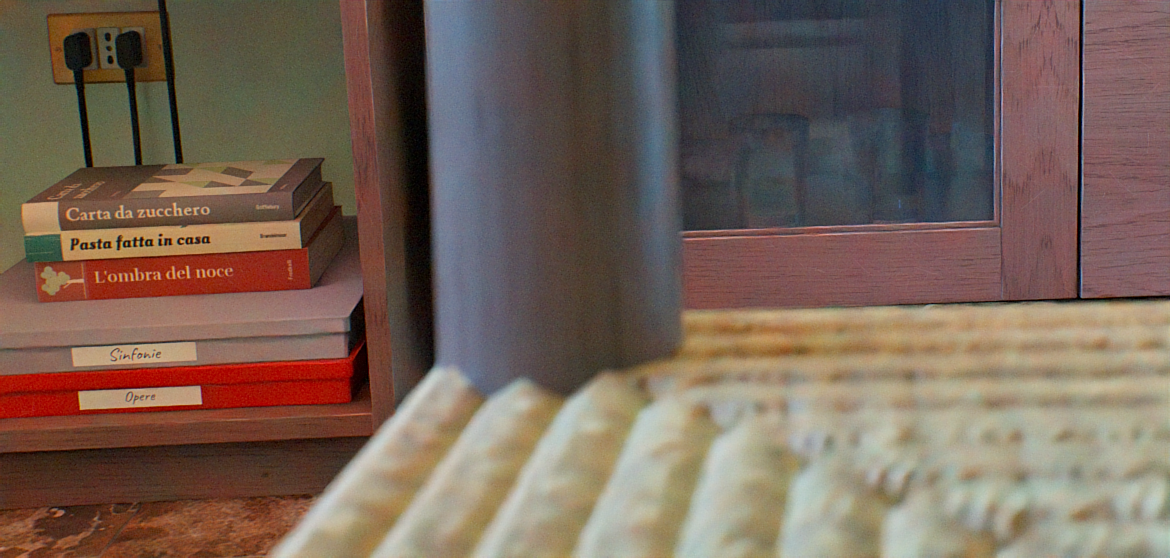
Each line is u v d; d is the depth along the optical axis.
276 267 1.279
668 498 0.179
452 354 0.221
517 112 0.212
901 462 0.185
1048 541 0.162
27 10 1.592
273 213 1.272
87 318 1.227
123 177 1.340
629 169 0.217
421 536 0.170
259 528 1.195
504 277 0.214
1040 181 1.245
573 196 0.213
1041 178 1.245
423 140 1.347
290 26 1.607
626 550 0.165
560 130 0.212
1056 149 1.241
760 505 0.176
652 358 0.222
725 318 0.242
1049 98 1.232
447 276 0.220
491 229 0.214
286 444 1.243
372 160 1.167
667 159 0.225
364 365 1.273
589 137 0.213
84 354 1.209
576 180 0.213
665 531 0.172
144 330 1.205
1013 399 0.205
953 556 0.161
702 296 1.251
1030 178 1.244
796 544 0.167
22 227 1.634
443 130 0.219
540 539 0.170
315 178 1.372
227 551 1.159
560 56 0.212
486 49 0.212
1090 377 0.215
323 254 1.334
